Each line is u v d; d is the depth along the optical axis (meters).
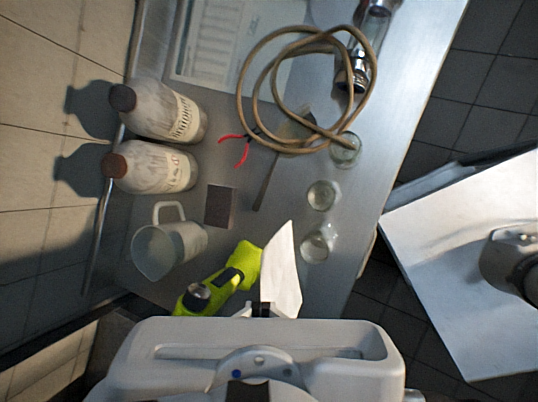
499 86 1.227
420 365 1.406
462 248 0.692
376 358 0.182
